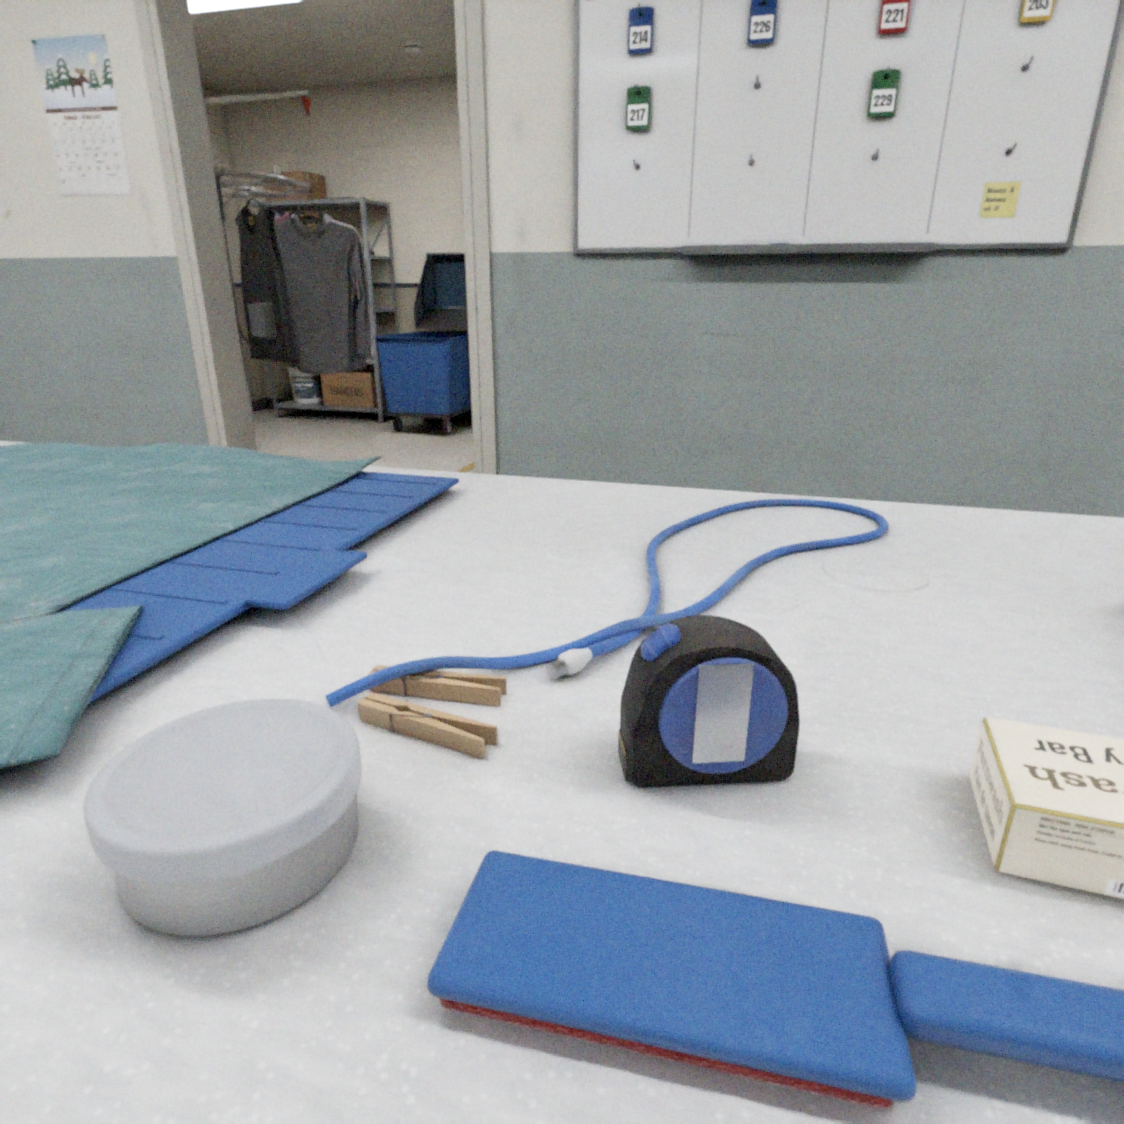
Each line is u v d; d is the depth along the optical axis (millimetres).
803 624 459
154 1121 184
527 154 1969
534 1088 192
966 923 242
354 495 693
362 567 552
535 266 2063
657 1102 189
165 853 217
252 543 560
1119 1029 186
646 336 2048
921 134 1712
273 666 407
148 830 227
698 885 257
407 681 374
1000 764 275
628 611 477
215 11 4408
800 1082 189
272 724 283
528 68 1898
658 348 2050
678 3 1752
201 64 5444
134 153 2269
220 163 3013
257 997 216
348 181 6217
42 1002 215
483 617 468
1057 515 684
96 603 453
